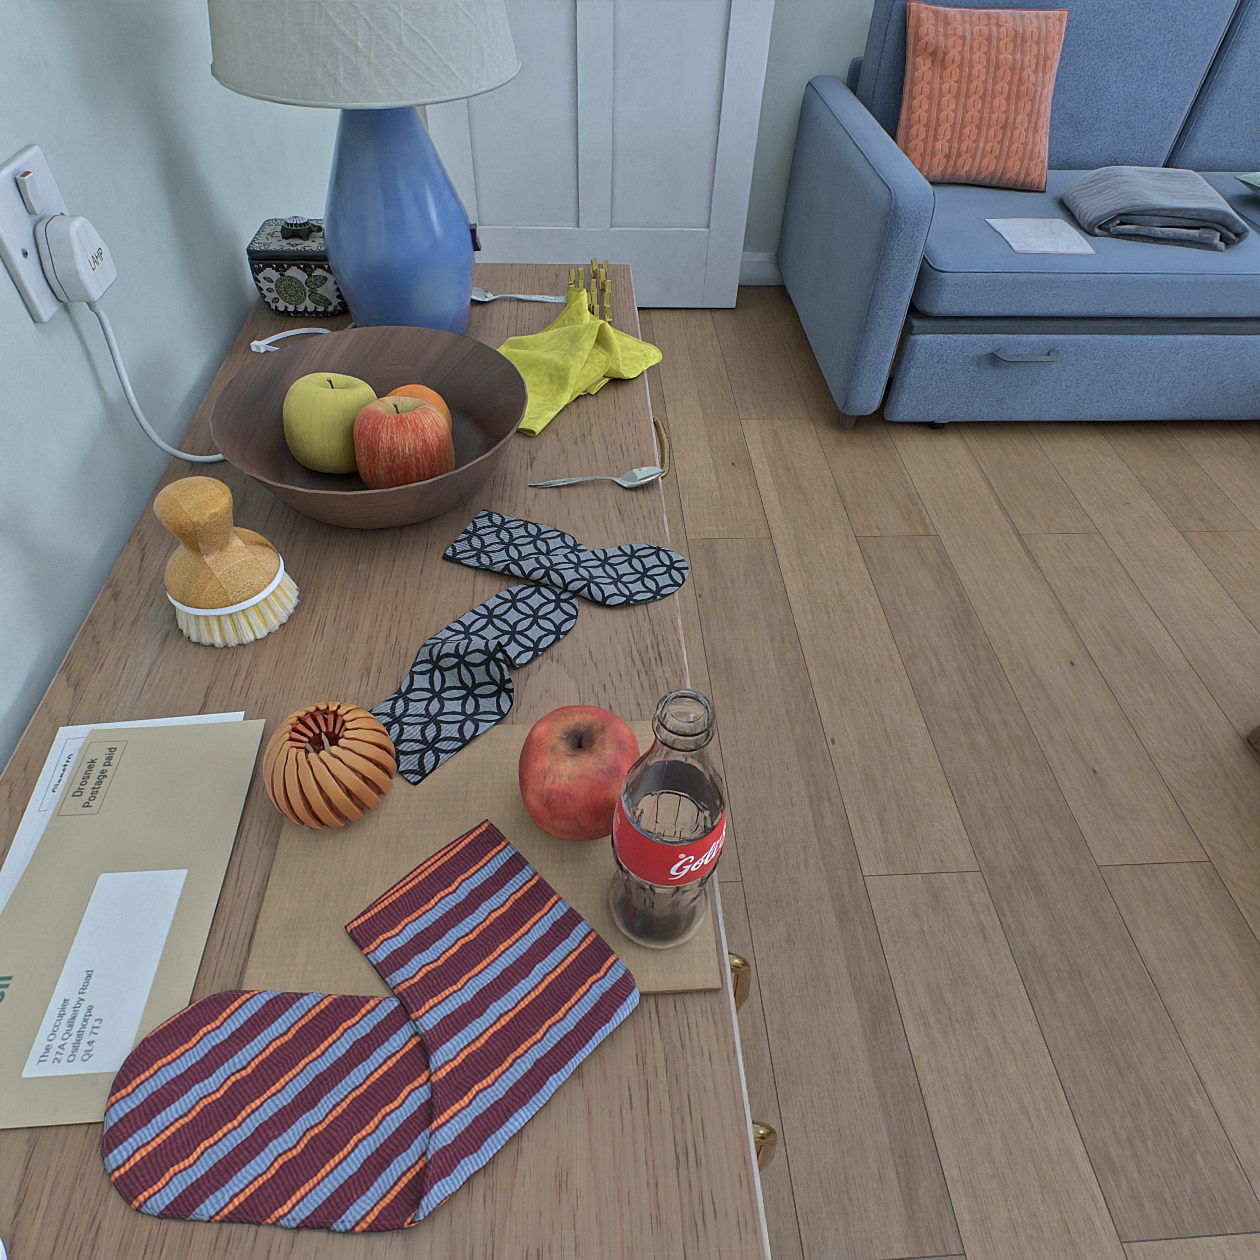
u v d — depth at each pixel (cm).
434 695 54.1
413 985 40.8
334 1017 39.9
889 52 208.0
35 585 56.0
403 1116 37.4
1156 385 204.2
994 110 200.5
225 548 54.2
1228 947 123.2
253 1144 36.5
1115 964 120.9
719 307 257.7
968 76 198.2
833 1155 103.1
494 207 233.6
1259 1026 115.6
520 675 55.8
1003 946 122.1
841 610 169.1
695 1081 39.1
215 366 85.1
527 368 79.2
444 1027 39.5
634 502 69.0
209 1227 34.7
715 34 207.2
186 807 47.8
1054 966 120.4
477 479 62.9
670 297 254.4
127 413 68.1
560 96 214.9
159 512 51.1
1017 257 182.7
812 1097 107.5
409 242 75.2
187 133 79.9
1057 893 128.2
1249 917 126.6
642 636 58.7
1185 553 185.4
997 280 181.6
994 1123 106.2
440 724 52.0
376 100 62.0
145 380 71.0
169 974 41.4
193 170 81.1
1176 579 179.3
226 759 49.9
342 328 87.5
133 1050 38.7
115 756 50.0
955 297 183.7
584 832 43.6
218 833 46.7
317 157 121.5
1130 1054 112.5
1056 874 130.4
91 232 57.1
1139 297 186.5
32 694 55.4
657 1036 40.5
